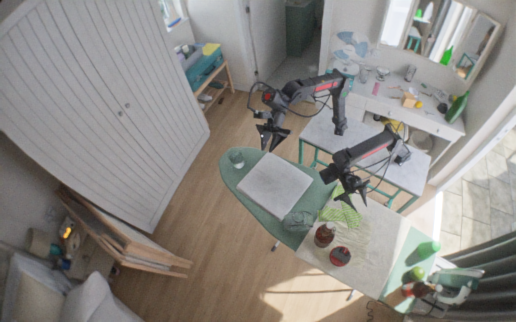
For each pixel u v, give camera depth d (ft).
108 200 3.792
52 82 1.828
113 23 2.507
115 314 3.257
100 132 3.207
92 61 2.456
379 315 4.834
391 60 5.496
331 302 5.045
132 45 3.184
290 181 3.362
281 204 3.193
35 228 2.745
